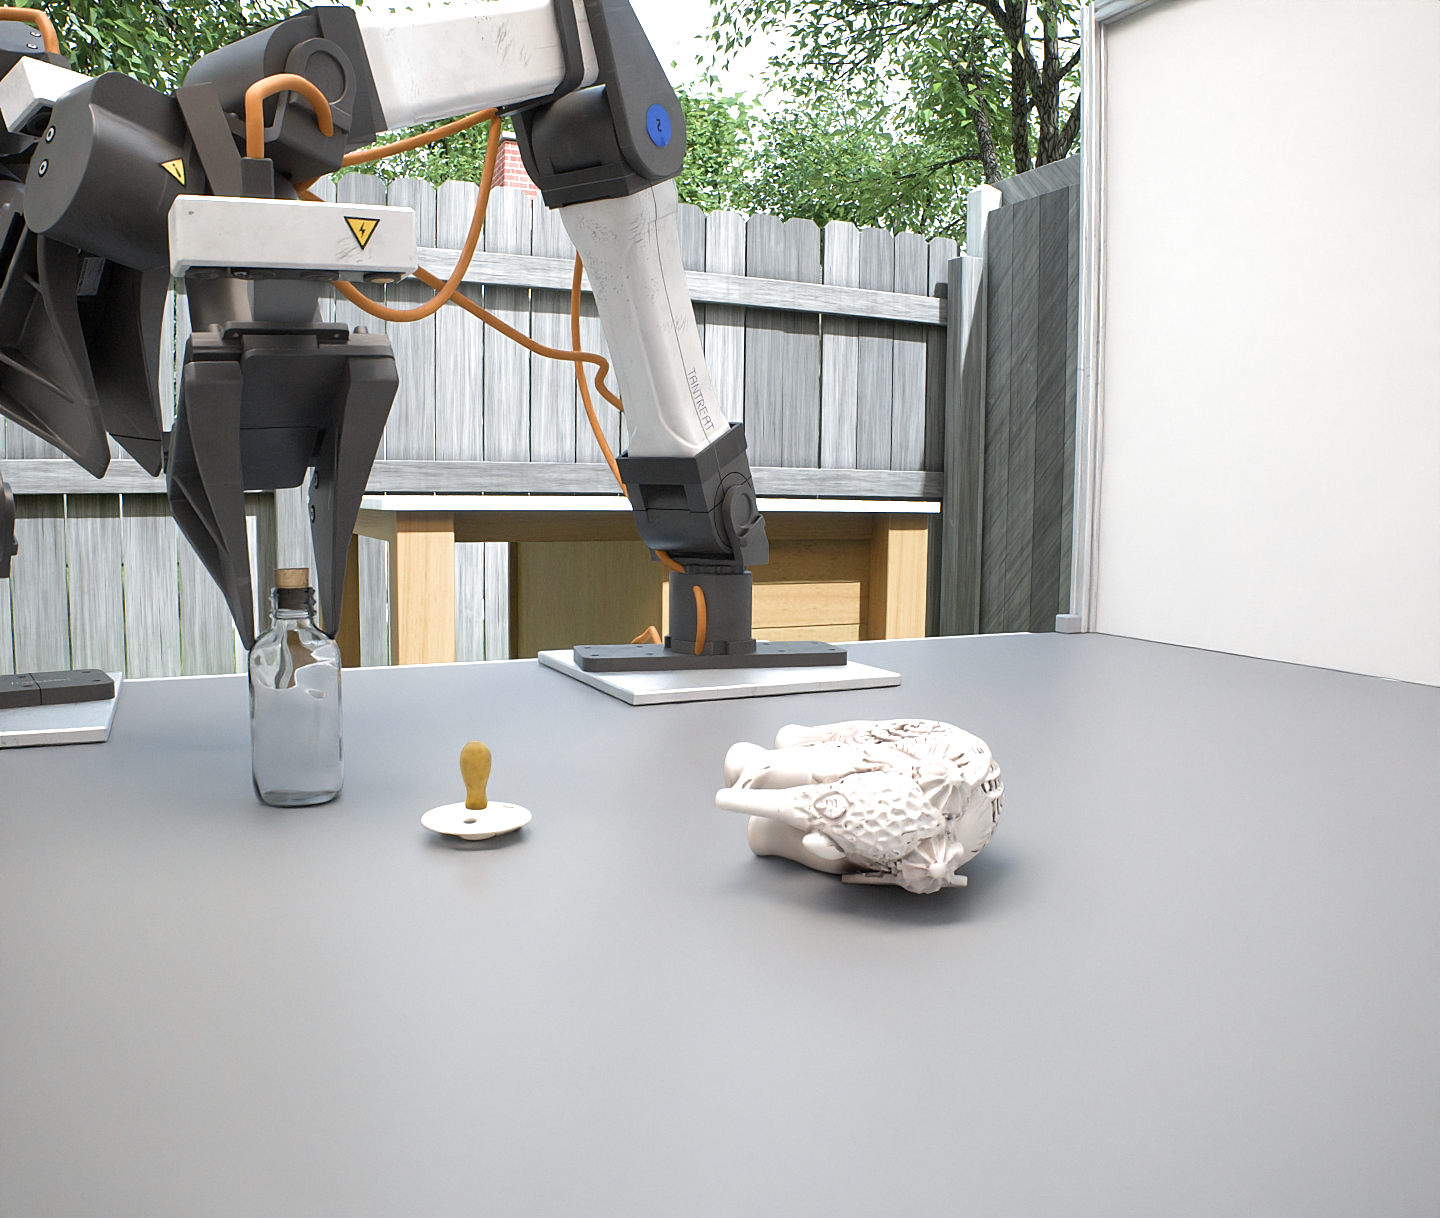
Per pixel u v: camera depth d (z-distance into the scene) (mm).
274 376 446
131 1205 202
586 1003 301
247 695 746
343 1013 290
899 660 949
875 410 3828
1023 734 655
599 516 1713
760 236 3589
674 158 710
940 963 329
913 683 832
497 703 733
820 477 3717
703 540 808
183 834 438
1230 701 765
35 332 499
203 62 505
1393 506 856
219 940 334
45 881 378
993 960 331
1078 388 1143
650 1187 218
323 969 317
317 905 367
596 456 3432
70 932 334
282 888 382
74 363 489
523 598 2541
